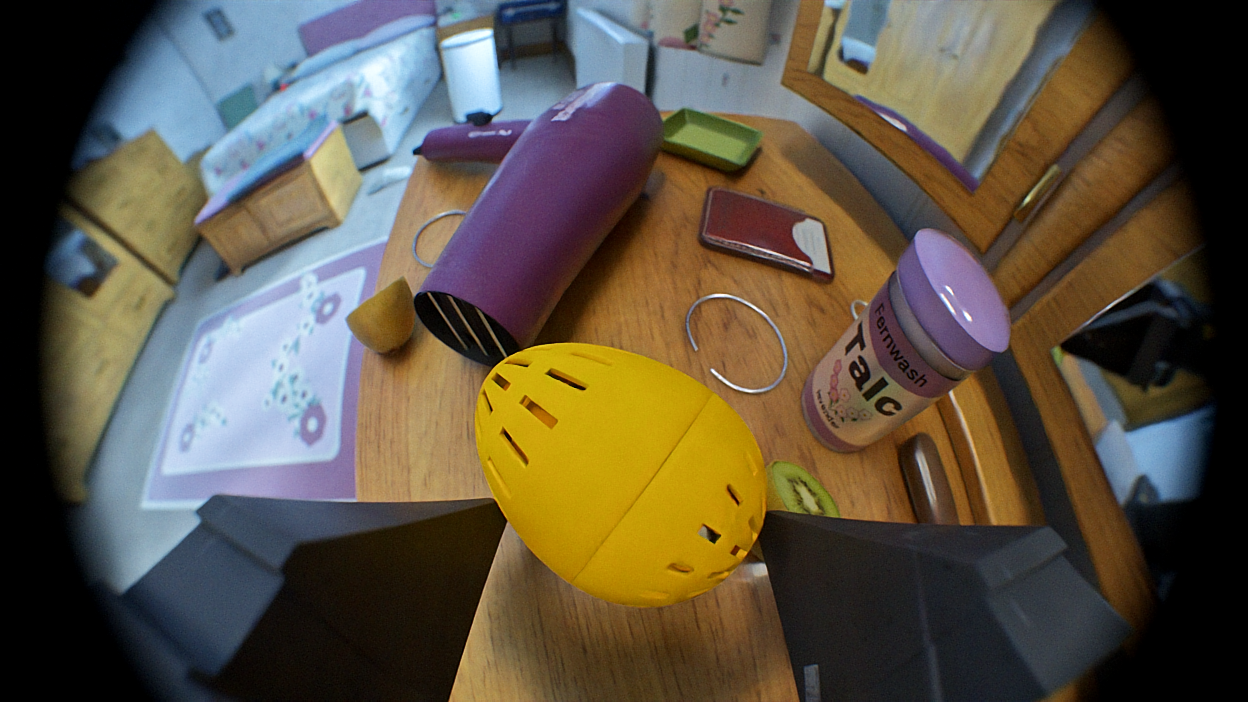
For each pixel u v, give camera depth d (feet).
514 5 6.116
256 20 3.664
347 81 3.430
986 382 0.566
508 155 0.540
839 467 0.540
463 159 0.822
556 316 0.662
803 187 0.932
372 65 3.588
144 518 1.698
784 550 0.297
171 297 3.639
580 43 4.290
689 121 1.039
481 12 6.884
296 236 4.136
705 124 1.025
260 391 2.953
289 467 2.584
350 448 2.804
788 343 0.656
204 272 4.103
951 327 0.265
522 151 0.518
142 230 2.854
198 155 4.423
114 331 2.279
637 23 1.478
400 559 0.165
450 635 0.204
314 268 3.961
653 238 0.771
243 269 4.065
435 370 0.599
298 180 3.366
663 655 0.394
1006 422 0.514
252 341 3.297
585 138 0.536
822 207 0.890
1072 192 0.230
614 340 0.643
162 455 2.181
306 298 3.683
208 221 2.841
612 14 3.367
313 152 3.383
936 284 0.272
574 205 0.510
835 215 0.878
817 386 0.535
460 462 0.524
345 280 3.831
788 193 0.905
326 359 3.253
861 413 0.444
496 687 0.347
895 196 0.938
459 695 0.329
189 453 2.320
